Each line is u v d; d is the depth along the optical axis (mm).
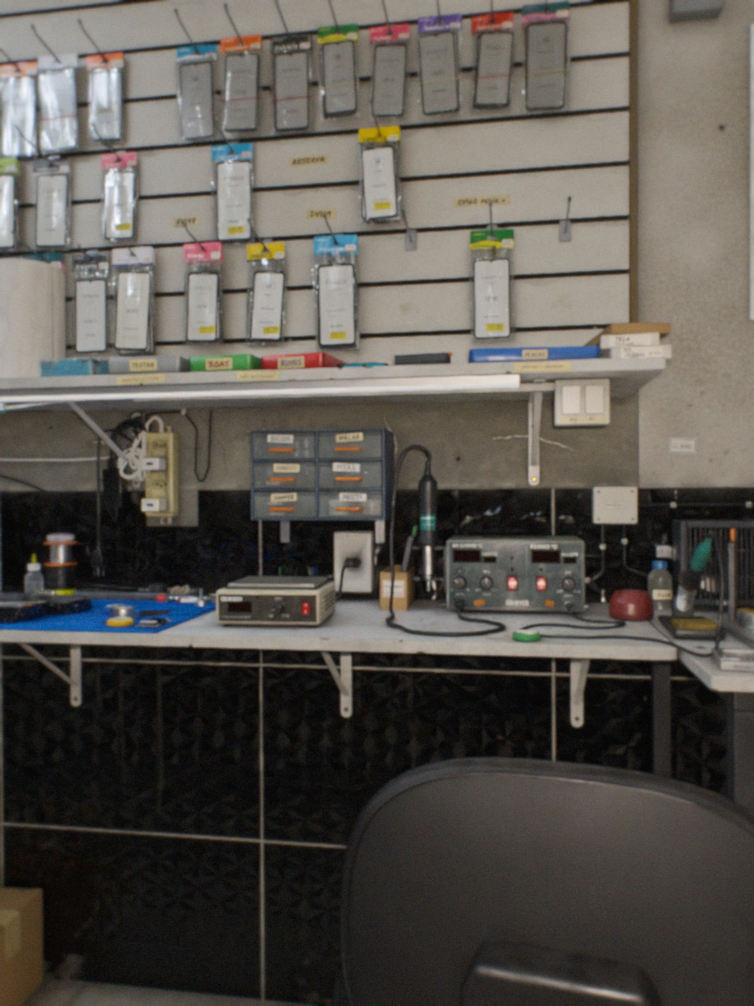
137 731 1639
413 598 1502
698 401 1457
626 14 1455
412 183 1523
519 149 1489
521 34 1486
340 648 1125
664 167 1464
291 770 1584
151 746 1633
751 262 1434
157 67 1606
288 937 1589
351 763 1564
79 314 1631
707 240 1452
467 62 1503
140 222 1615
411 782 654
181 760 1623
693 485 1460
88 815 1658
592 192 1468
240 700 1601
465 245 1507
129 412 1643
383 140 1504
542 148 1482
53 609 1347
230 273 1585
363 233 1557
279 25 1563
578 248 1473
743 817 580
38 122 1650
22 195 1658
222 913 1611
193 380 1243
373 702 1556
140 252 1591
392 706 1550
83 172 1635
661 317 1467
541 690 1502
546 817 605
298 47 1543
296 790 1583
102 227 1629
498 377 1171
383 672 1552
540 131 1482
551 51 1450
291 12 1559
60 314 1405
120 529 1640
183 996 1617
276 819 1590
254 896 1599
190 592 1538
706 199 1452
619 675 1480
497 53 1480
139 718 1637
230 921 1609
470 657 1523
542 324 1485
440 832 634
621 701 1477
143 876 1639
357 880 669
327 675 1571
